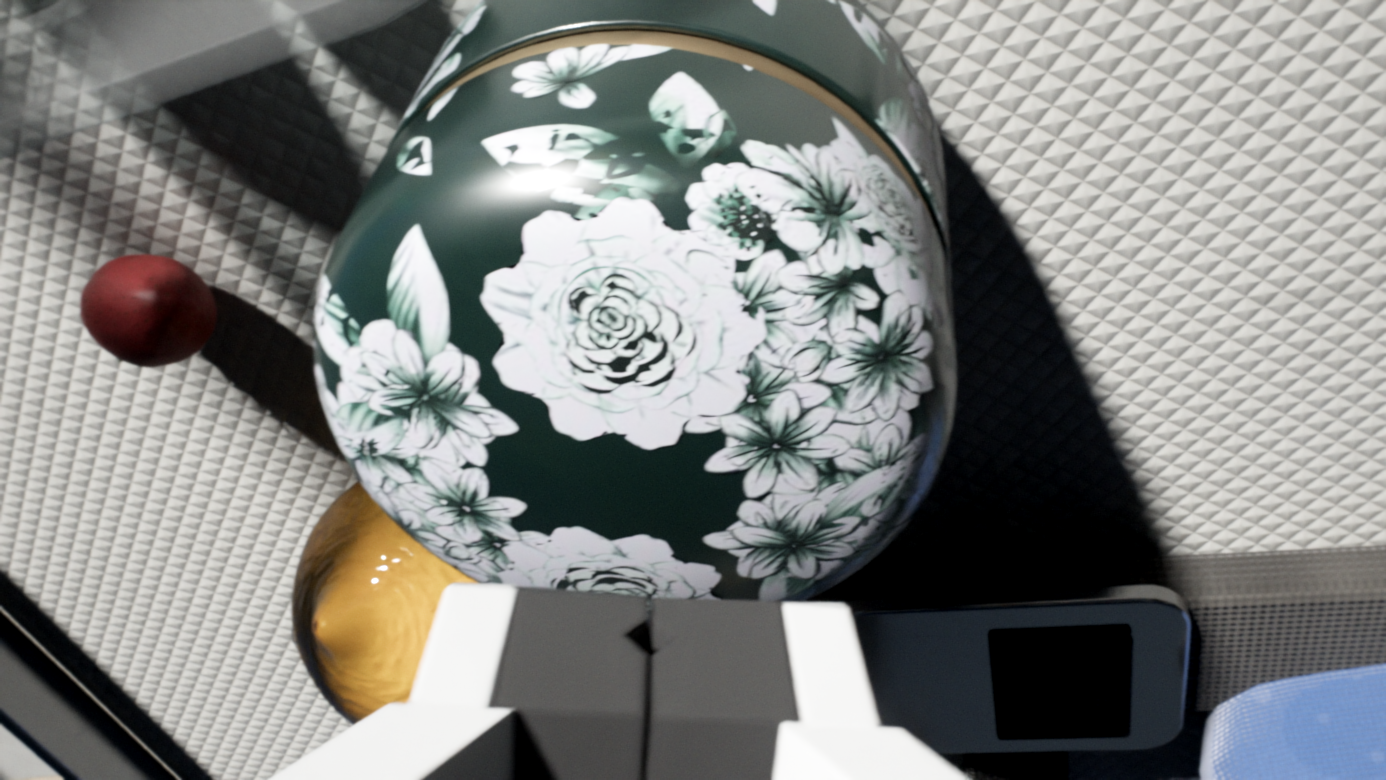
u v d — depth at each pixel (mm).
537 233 138
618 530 162
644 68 148
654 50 151
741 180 138
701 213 137
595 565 168
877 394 149
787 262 139
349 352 154
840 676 84
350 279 150
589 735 79
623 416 148
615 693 80
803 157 143
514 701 78
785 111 149
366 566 236
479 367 148
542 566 171
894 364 148
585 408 148
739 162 139
